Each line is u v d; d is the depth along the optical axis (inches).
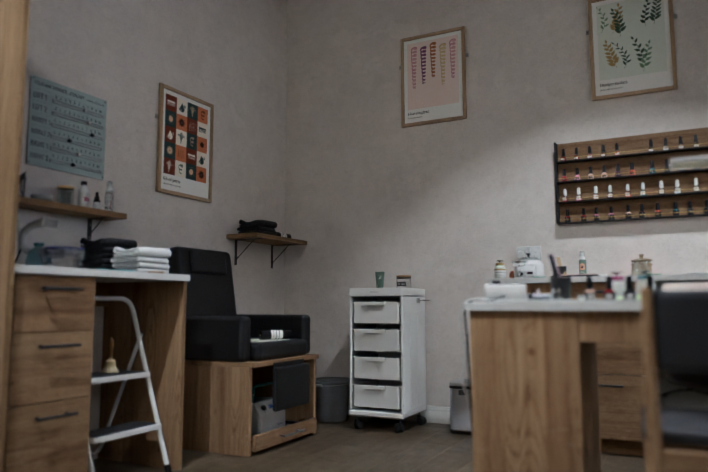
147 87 141.74
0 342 84.36
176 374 117.60
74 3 125.42
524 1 161.80
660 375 139.06
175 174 147.50
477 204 162.13
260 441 127.17
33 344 90.76
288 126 191.30
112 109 132.52
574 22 155.53
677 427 58.57
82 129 125.02
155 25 145.00
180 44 152.11
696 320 55.14
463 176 164.58
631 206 145.32
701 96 141.18
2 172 85.90
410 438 142.26
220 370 130.05
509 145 159.87
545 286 133.99
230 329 129.20
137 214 137.10
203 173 156.29
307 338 149.94
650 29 146.95
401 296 150.34
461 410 147.38
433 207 167.51
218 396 129.63
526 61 160.02
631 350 125.28
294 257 185.70
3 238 85.52
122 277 104.89
